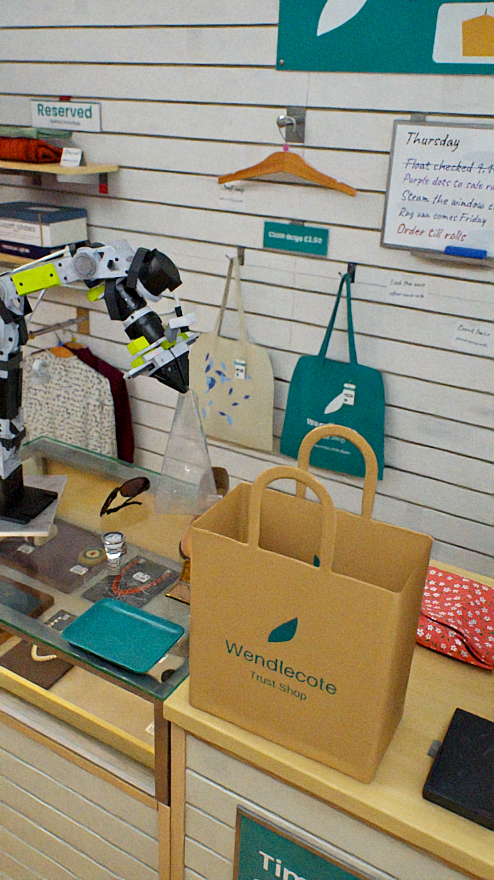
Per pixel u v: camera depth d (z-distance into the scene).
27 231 2.445
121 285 1.294
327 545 0.855
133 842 1.280
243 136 2.168
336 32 1.930
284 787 1.030
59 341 2.839
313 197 2.123
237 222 2.275
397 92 1.910
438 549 2.310
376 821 0.936
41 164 2.334
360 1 1.875
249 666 0.985
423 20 1.817
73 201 2.571
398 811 0.924
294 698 0.966
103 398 2.623
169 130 2.285
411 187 1.963
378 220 2.050
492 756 0.966
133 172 2.404
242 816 1.090
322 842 1.032
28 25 2.415
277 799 1.047
